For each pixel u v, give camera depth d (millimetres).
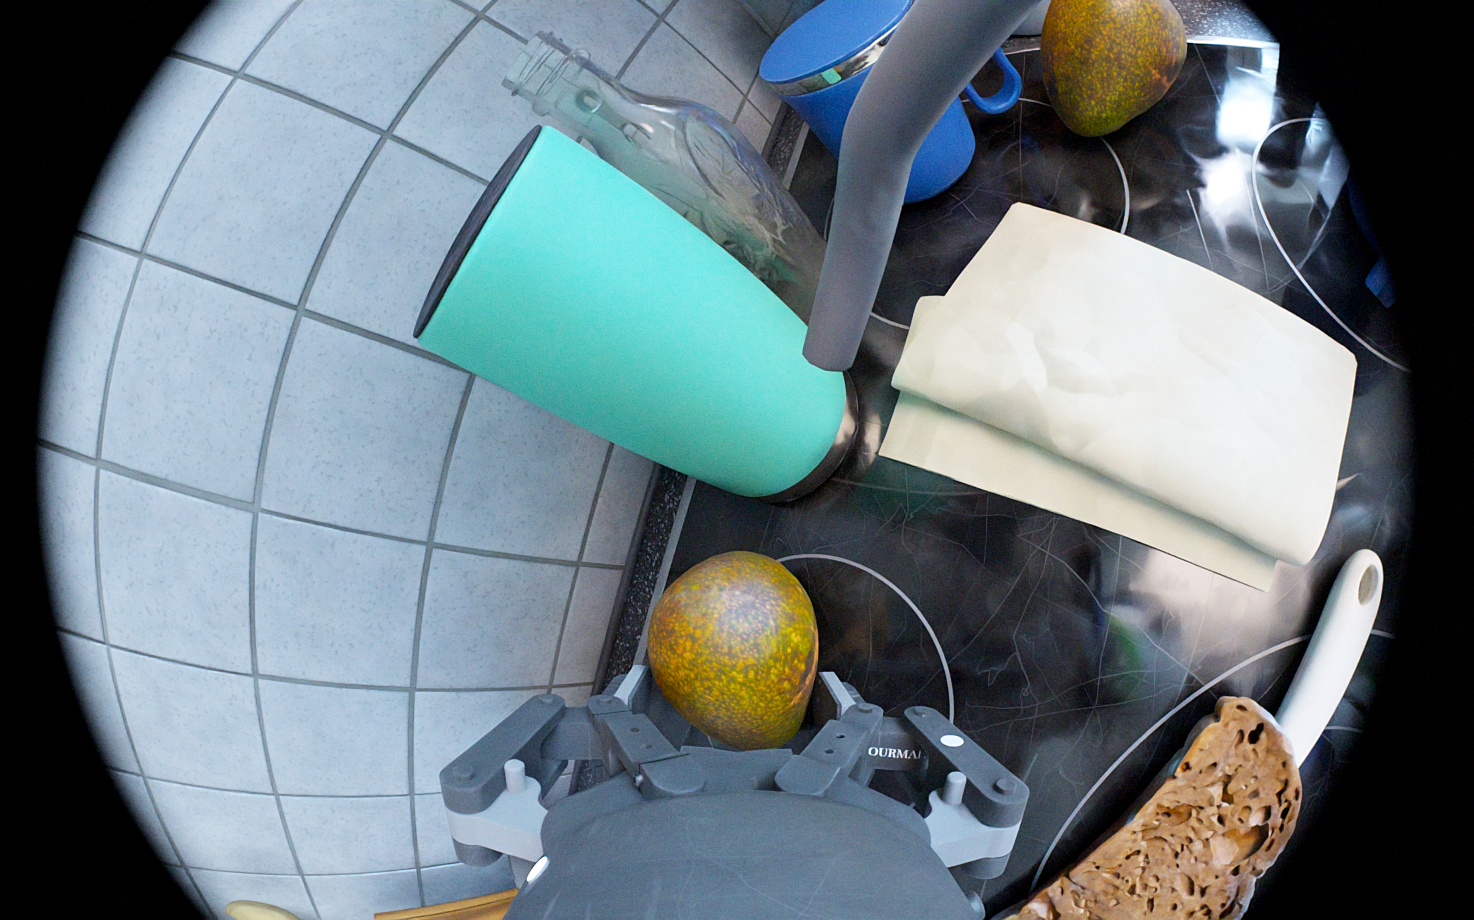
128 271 55
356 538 170
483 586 227
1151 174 108
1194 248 96
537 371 104
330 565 160
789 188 275
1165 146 100
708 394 130
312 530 152
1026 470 140
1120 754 88
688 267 111
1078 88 105
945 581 154
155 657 78
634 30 204
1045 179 147
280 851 113
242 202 93
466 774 67
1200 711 72
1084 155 132
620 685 147
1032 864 92
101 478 58
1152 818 62
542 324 93
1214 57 65
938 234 187
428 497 197
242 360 114
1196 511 84
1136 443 99
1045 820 97
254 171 92
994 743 122
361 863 158
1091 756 95
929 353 156
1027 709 118
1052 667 116
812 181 260
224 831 85
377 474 175
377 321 161
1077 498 124
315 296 135
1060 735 106
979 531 150
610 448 276
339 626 164
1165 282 99
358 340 156
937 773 88
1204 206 90
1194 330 88
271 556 135
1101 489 118
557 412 127
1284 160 53
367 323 157
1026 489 138
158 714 72
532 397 118
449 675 215
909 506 173
